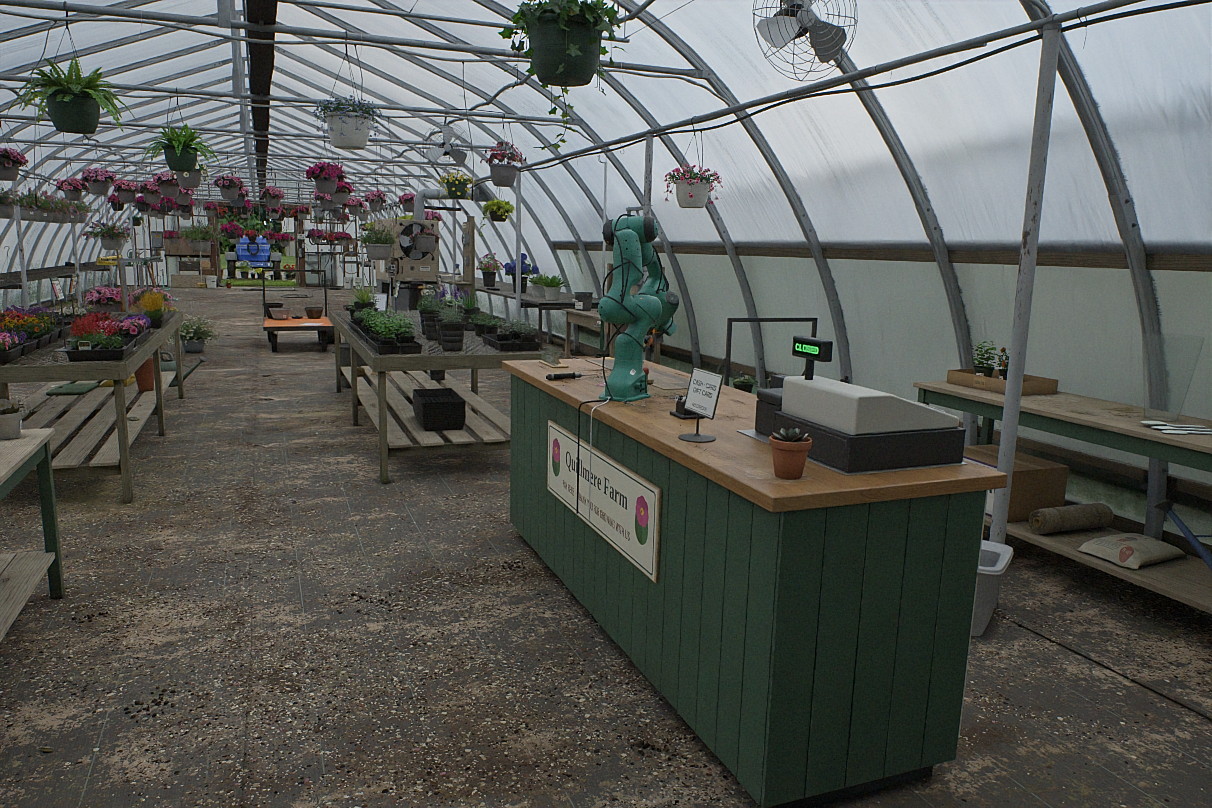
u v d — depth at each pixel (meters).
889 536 2.158
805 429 2.363
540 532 3.881
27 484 5.047
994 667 3.079
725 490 2.273
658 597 2.706
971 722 2.711
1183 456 3.227
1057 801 2.322
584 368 4.023
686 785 2.359
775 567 2.062
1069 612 3.574
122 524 4.387
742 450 2.441
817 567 2.091
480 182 11.645
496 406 7.867
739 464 2.279
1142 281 3.843
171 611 3.378
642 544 2.774
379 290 12.578
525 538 4.120
